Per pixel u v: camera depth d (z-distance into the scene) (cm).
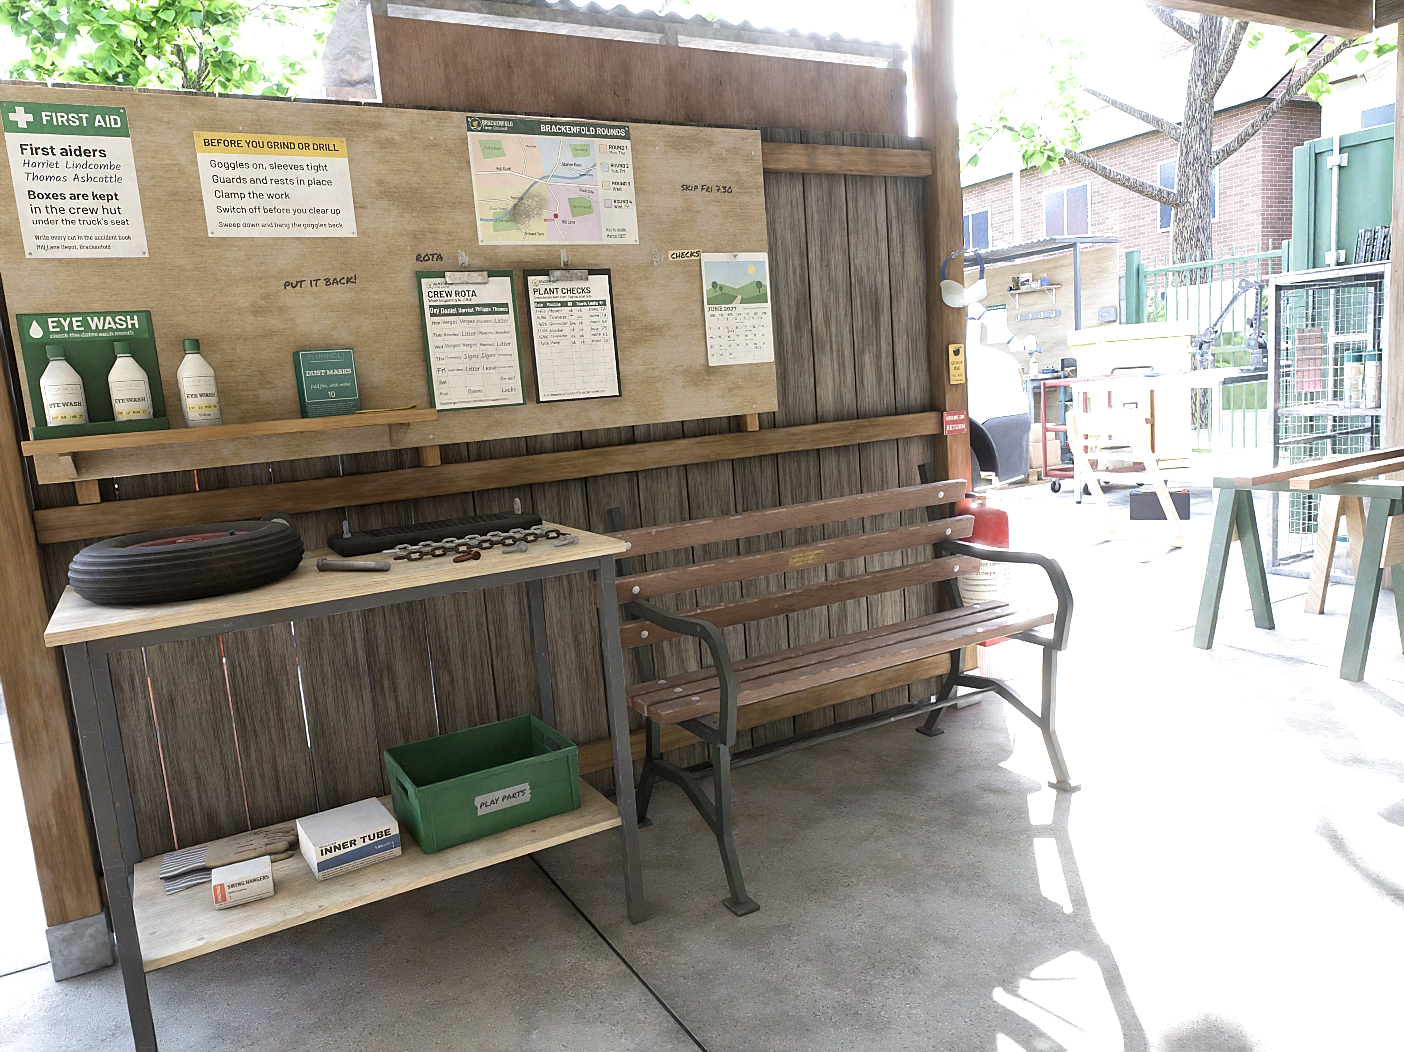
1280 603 418.0
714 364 265.5
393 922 216.9
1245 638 373.3
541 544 199.8
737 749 288.5
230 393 210.0
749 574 252.6
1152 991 174.0
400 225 223.6
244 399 211.4
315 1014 186.1
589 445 256.8
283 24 1111.2
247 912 178.4
